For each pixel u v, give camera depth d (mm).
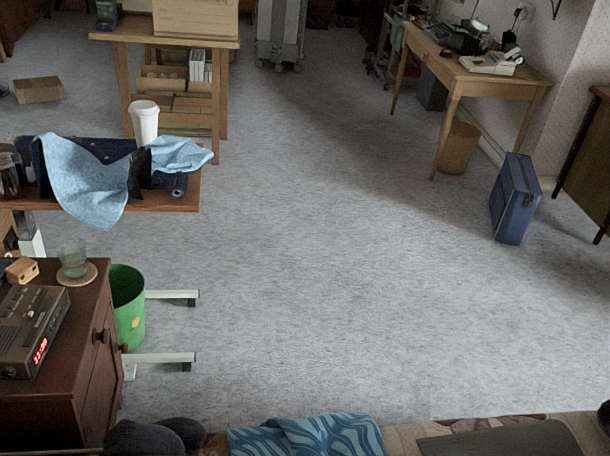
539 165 3183
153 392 1797
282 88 4241
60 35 4707
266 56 4520
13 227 1929
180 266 2343
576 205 3208
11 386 1065
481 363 2073
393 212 2907
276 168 3162
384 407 1854
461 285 2455
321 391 1880
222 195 2853
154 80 3794
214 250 2461
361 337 2116
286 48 4467
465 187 3234
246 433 1123
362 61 5015
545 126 3020
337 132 3675
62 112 3455
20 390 1060
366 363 2008
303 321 2152
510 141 3383
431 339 2150
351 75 4688
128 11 2845
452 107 2957
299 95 4159
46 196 1387
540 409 1921
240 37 5250
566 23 2831
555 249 2789
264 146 3378
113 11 2592
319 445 1057
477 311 2320
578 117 3011
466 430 1198
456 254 2652
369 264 2506
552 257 2725
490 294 2425
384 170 3295
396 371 1993
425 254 2622
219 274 2329
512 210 2640
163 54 4408
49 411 1111
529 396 1964
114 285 1965
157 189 1487
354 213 2854
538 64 3085
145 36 2571
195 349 1970
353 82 4544
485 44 3049
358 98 4249
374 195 3033
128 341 1879
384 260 2545
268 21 4248
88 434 1247
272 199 2877
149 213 2643
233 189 2915
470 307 2336
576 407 1946
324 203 2903
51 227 2464
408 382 1956
